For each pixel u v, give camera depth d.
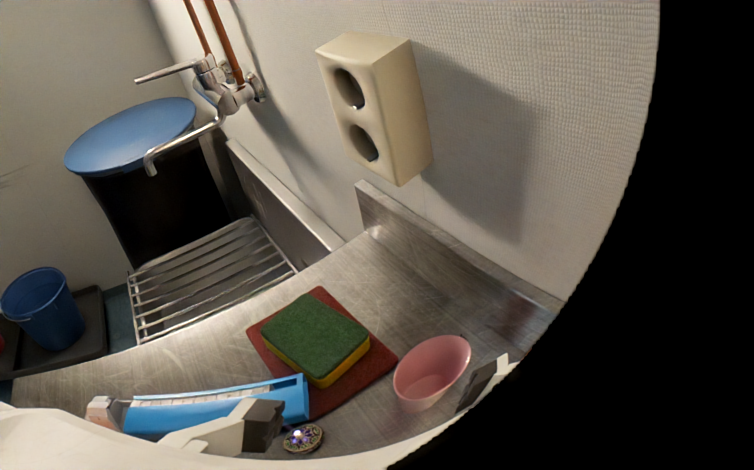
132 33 1.526
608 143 0.081
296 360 0.242
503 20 0.166
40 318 1.142
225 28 0.714
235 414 0.079
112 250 1.527
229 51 0.653
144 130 1.122
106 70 1.518
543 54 0.139
